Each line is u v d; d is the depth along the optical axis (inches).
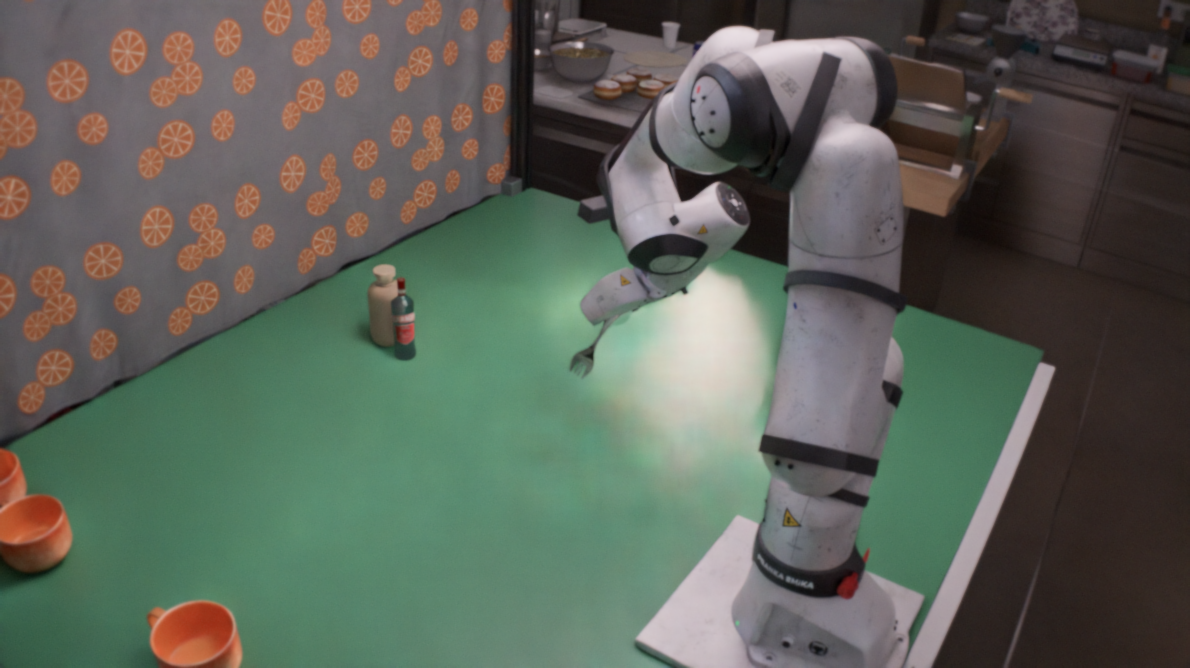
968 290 152.27
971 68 157.37
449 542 50.50
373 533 50.78
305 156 70.16
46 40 49.87
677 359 67.34
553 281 76.71
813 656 42.86
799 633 42.56
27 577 45.93
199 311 66.10
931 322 73.52
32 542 44.60
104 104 54.14
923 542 51.73
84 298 57.68
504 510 52.93
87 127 53.76
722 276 78.73
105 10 52.17
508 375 64.70
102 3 51.82
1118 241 154.05
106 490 52.31
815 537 40.35
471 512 52.65
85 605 44.72
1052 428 119.31
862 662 41.76
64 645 42.39
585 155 116.77
